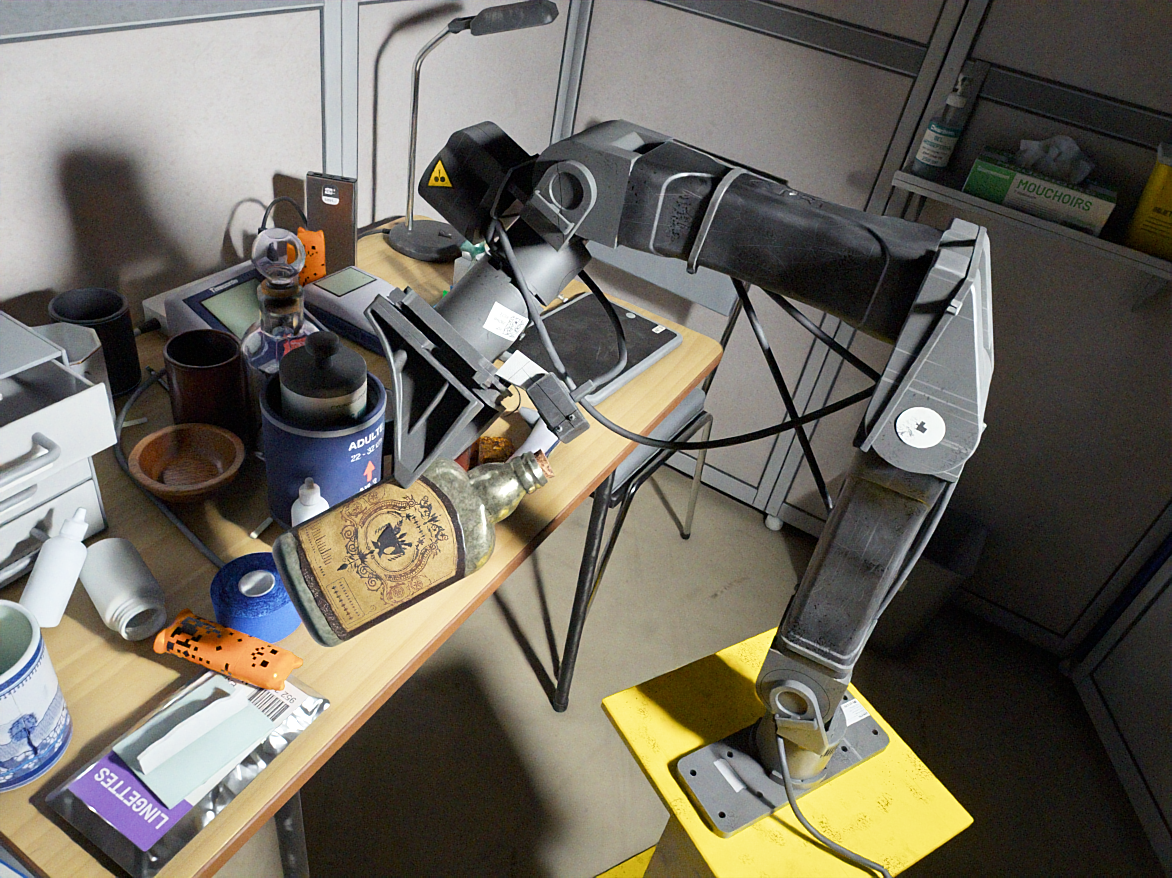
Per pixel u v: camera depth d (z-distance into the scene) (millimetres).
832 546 566
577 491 921
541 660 1637
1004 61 1385
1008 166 1348
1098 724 1678
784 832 669
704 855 644
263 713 624
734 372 1926
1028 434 1648
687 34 1629
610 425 609
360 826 1322
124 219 1028
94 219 993
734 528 2046
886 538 544
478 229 575
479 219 564
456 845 1324
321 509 739
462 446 601
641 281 1941
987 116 1435
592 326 1191
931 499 510
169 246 1102
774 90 1595
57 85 890
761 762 711
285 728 622
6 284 935
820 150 1602
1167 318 1435
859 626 588
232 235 1186
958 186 1437
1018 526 1746
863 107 1529
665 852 839
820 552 576
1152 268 1279
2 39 823
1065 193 1309
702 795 672
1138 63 1296
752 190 487
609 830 1386
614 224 514
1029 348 1573
